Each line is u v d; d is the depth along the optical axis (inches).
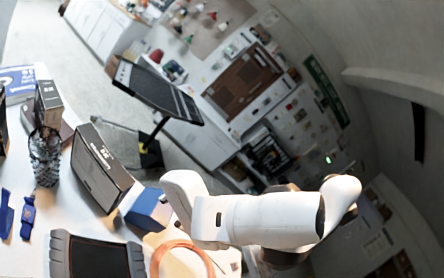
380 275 41.14
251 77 79.23
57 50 41.00
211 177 88.76
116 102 64.09
